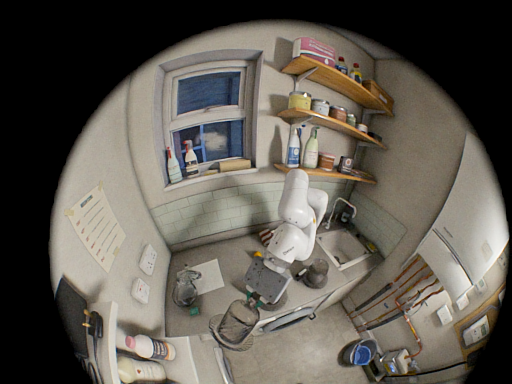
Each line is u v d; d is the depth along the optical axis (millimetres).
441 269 284
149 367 142
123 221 286
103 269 153
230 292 629
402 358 500
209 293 608
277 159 647
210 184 606
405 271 644
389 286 792
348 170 646
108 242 192
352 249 1040
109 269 184
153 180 419
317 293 659
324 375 874
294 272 748
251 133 578
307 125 526
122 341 129
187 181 518
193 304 549
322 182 862
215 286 642
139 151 265
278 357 1036
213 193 644
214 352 863
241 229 895
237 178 648
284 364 982
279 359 1020
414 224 565
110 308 77
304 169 578
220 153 2020
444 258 267
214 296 601
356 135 515
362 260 844
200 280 654
